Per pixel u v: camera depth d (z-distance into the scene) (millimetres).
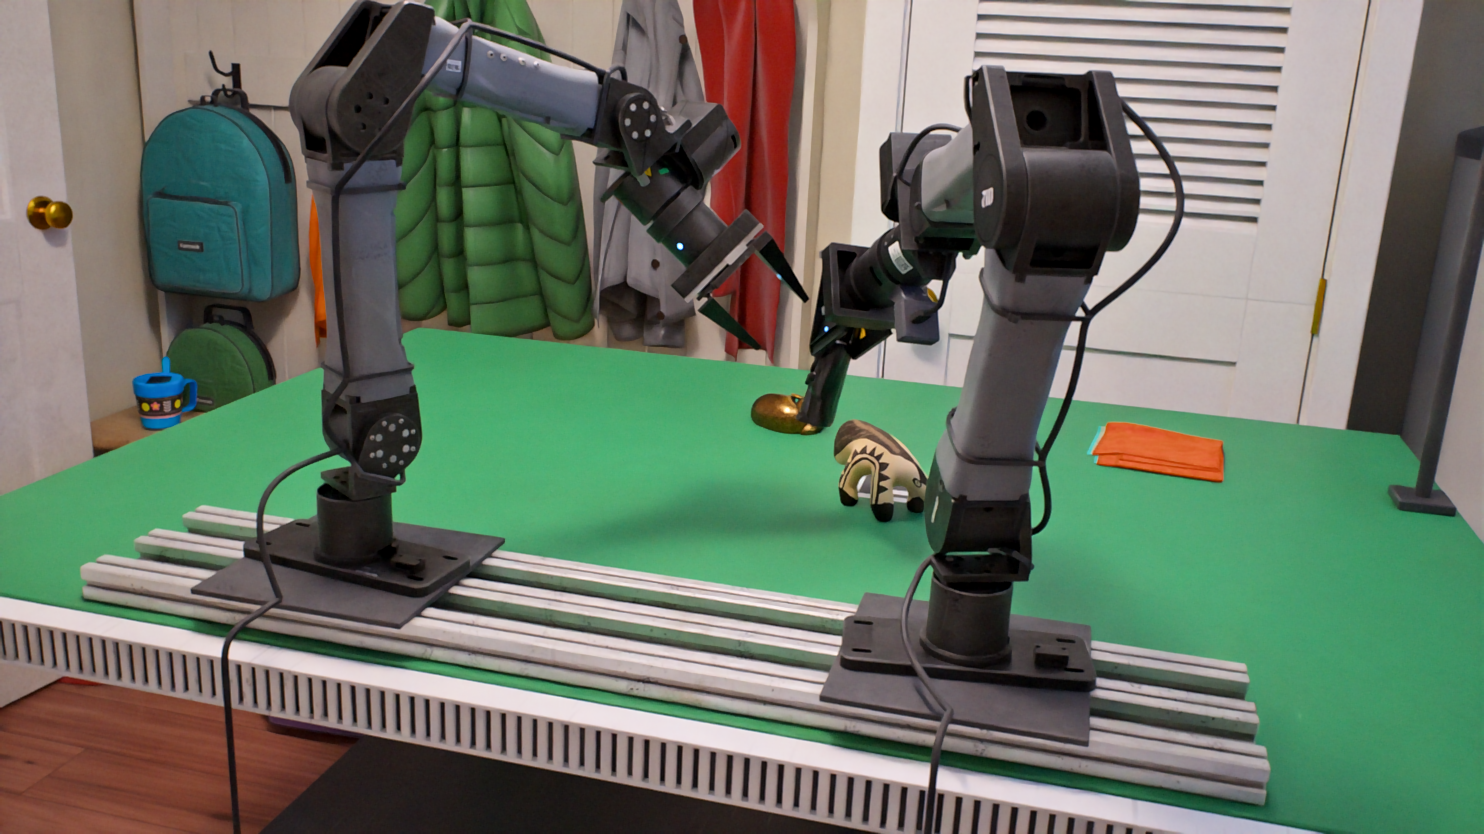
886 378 2022
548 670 979
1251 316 1860
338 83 951
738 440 1589
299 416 1599
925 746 916
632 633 1032
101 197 2786
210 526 1185
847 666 947
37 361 2447
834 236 2594
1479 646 1121
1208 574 1248
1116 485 1493
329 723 992
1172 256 1866
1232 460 1607
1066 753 894
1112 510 1410
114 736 2427
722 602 1070
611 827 1845
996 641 944
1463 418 1955
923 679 891
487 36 2523
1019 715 894
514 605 1047
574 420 1638
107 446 2673
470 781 1940
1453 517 1441
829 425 1276
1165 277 1876
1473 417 1938
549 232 2505
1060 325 826
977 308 1957
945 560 960
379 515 1064
